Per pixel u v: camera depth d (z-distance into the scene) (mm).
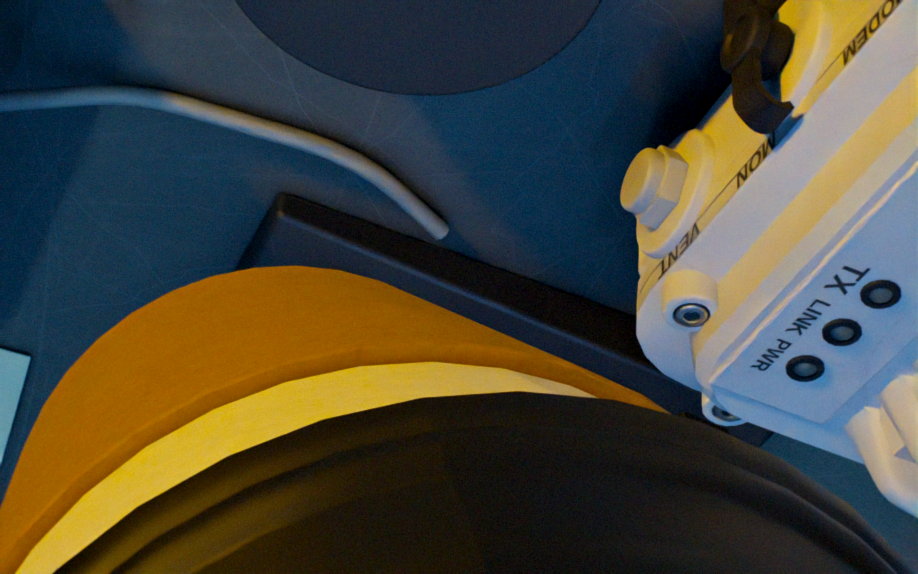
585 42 436
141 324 162
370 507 94
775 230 401
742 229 406
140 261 504
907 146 366
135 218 491
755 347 410
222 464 98
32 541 118
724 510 99
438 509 94
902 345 406
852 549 103
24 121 468
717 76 442
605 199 474
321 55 404
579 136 459
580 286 499
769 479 104
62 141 472
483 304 487
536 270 496
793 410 425
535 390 113
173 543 95
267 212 486
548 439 98
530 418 100
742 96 383
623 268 493
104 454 118
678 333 433
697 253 414
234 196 483
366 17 396
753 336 408
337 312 138
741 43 392
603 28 433
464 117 457
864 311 399
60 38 446
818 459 548
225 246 497
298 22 398
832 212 383
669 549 93
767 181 396
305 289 155
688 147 426
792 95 385
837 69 376
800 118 384
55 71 454
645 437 101
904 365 413
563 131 458
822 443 435
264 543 94
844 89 375
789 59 391
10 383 545
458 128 460
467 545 91
